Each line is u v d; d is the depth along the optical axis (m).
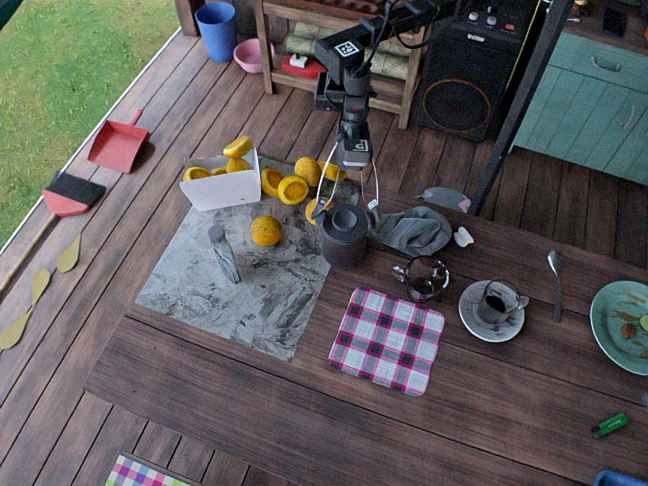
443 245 1.115
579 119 1.912
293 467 0.896
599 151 2.003
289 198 1.173
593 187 2.147
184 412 0.947
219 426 0.934
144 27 2.739
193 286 1.086
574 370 0.985
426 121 2.254
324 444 0.917
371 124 2.333
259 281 1.092
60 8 2.869
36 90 2.484
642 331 1.019
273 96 2.432
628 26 1.620
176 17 2.782
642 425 0.924
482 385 0.973
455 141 2.279
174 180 2.167
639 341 1.007
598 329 1.009
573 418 0.936
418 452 0.909
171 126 2.333
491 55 1.843
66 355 1.755
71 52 2.639
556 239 2.008
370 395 0.965
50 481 1.529
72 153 2.252
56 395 1.678
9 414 1.638
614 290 1.056
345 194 1.212
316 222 1.016
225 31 2.399
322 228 1.035
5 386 1.690
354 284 1.089
